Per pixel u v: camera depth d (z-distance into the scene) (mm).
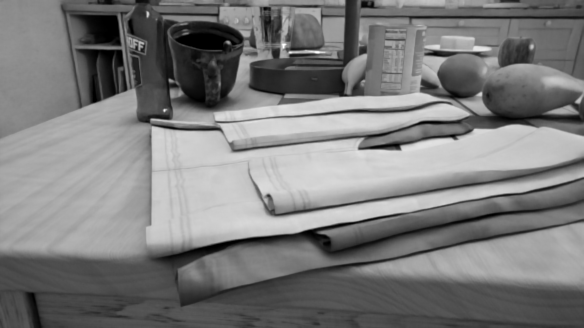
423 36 544
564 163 284
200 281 190
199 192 281
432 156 332
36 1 2318
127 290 222
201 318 301
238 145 354
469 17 2386
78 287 224
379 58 550
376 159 329
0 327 311
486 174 267
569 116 510
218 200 269
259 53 862
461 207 236
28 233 237
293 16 843
